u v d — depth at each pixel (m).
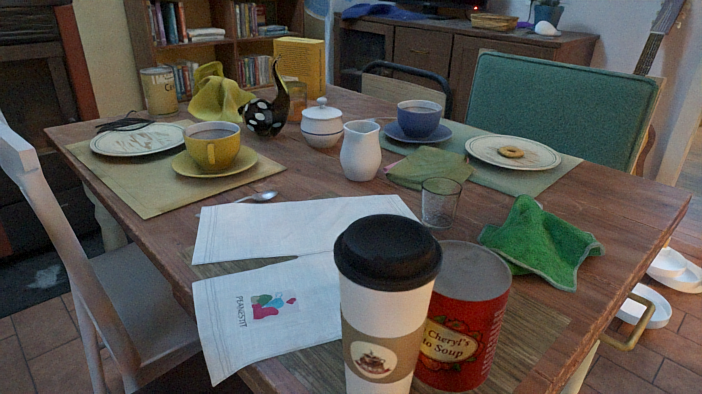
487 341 0.376
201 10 2.606
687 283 1.636
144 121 0.964
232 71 2.660
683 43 1.796
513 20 1.970
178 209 0.679
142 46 2.293
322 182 0.779
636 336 0.514
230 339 0.445
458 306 0.352
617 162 0.942
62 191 1.731
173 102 1.080
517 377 0.414
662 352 1.415
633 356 1.397
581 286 0.540
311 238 0.612
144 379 0.788
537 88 1.035
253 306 0.487
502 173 0.825
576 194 0.767
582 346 0.463
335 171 0.823
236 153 0.780
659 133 1.953
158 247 0.587
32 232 1.705
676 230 2.107
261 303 0.491
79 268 0.633
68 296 1.565
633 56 1.938
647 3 1.844
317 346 0.441
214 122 0.814
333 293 0.510
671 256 1.773
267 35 2.708
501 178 0.805
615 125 0.931
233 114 1.088
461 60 2.050
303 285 0.521
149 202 0.686
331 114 0.892
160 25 2.255
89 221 1.843
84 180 0.786
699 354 1.411
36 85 1.772
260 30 2.717
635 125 0.908
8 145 0.572
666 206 0.737
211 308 0.483
